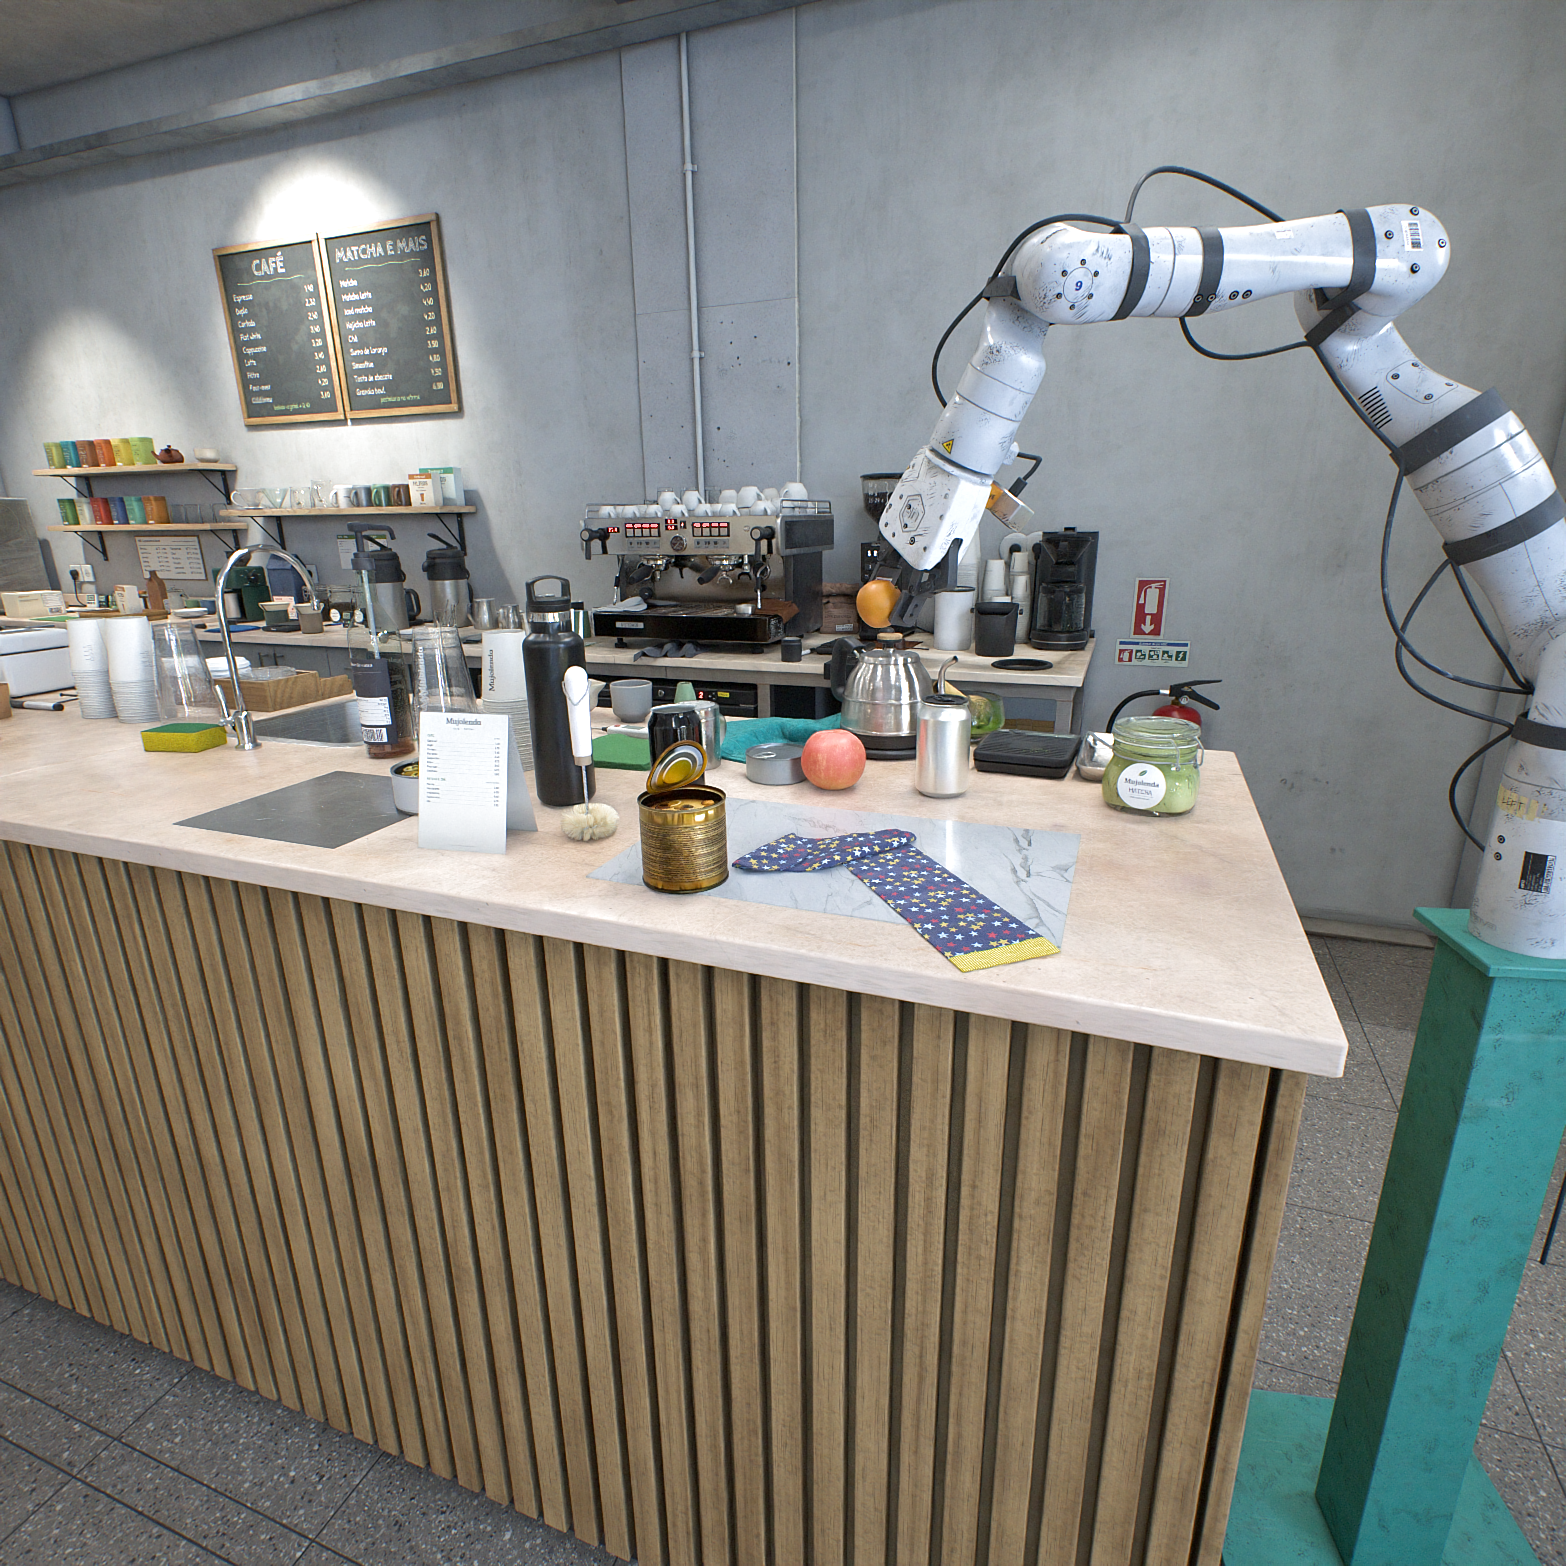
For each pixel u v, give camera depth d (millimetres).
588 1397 1063
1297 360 2555
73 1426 1368
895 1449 916
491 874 886
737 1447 971
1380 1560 1125
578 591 3633
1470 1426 1046
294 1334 1241
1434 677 2652
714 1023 844
